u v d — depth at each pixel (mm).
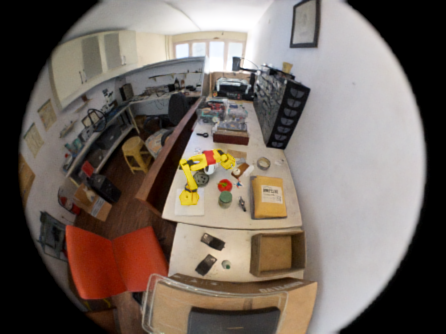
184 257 442
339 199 330
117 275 367
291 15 328
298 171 711
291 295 178
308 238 465
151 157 1643
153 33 1704
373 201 150
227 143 938
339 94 303
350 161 291
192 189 556
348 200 277
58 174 558
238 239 520
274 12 542
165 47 2649
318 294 180
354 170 267
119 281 335
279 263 420
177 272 385
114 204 1196
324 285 190
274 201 552
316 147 533
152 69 1697
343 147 332
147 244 624
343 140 330
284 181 734
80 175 959
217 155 491
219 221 562
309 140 600
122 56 1121
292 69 685
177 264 413
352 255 154
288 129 856
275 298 182
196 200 593
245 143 920
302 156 675
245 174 724
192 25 1797
